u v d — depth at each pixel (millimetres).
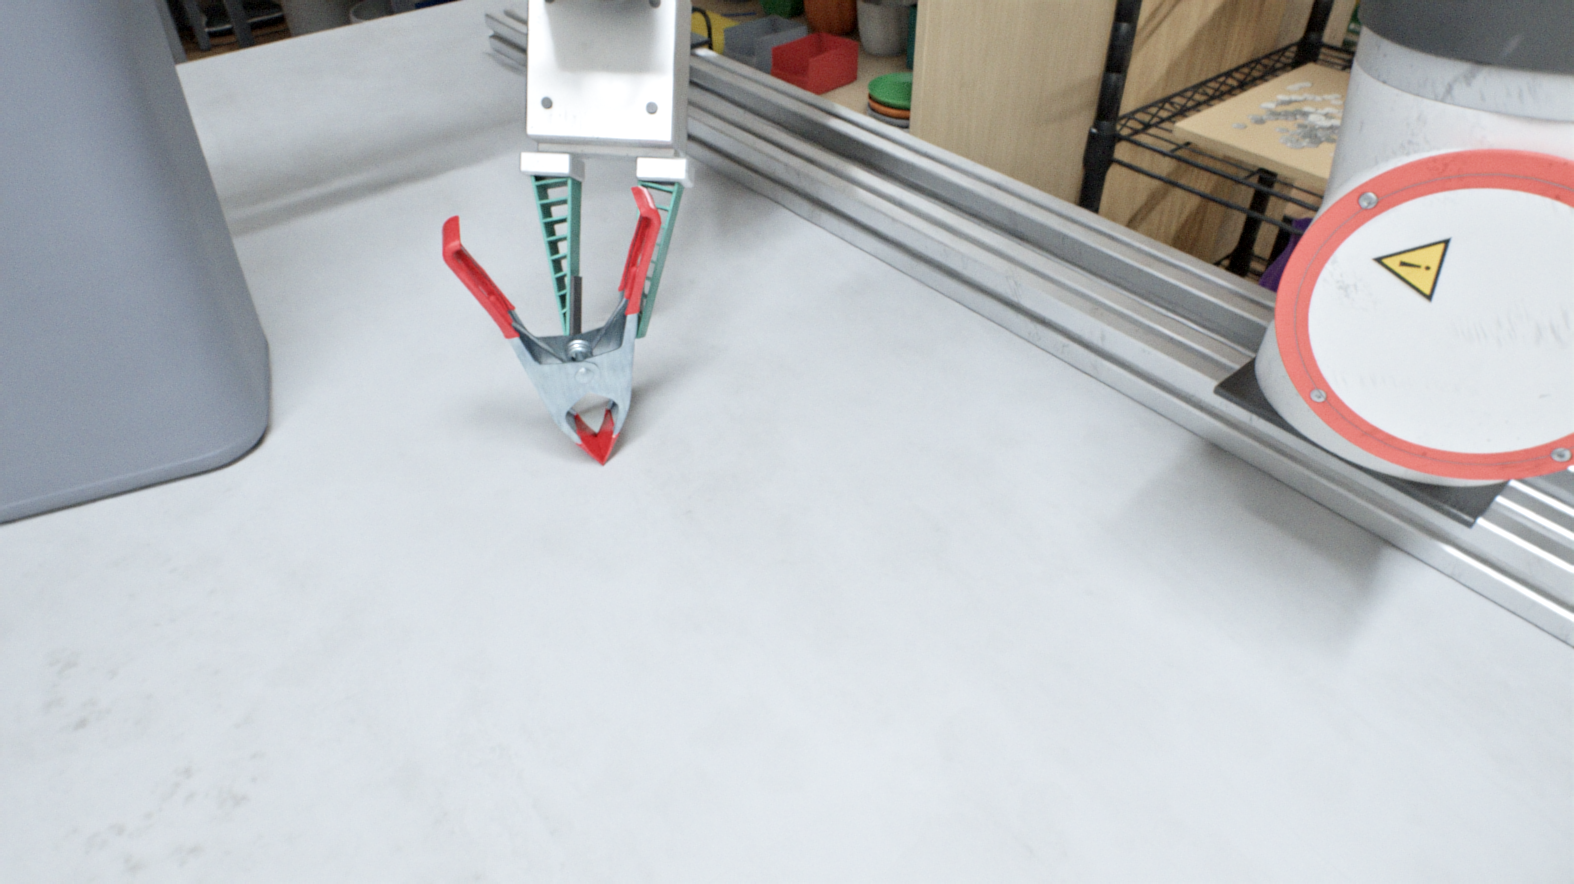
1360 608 463
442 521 515
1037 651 446
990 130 1298
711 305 678
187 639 454
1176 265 643
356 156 882
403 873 367
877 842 376
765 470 544
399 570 488
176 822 382
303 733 415
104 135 416
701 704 426
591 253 737
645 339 646
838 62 1418
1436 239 289
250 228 776
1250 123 982
